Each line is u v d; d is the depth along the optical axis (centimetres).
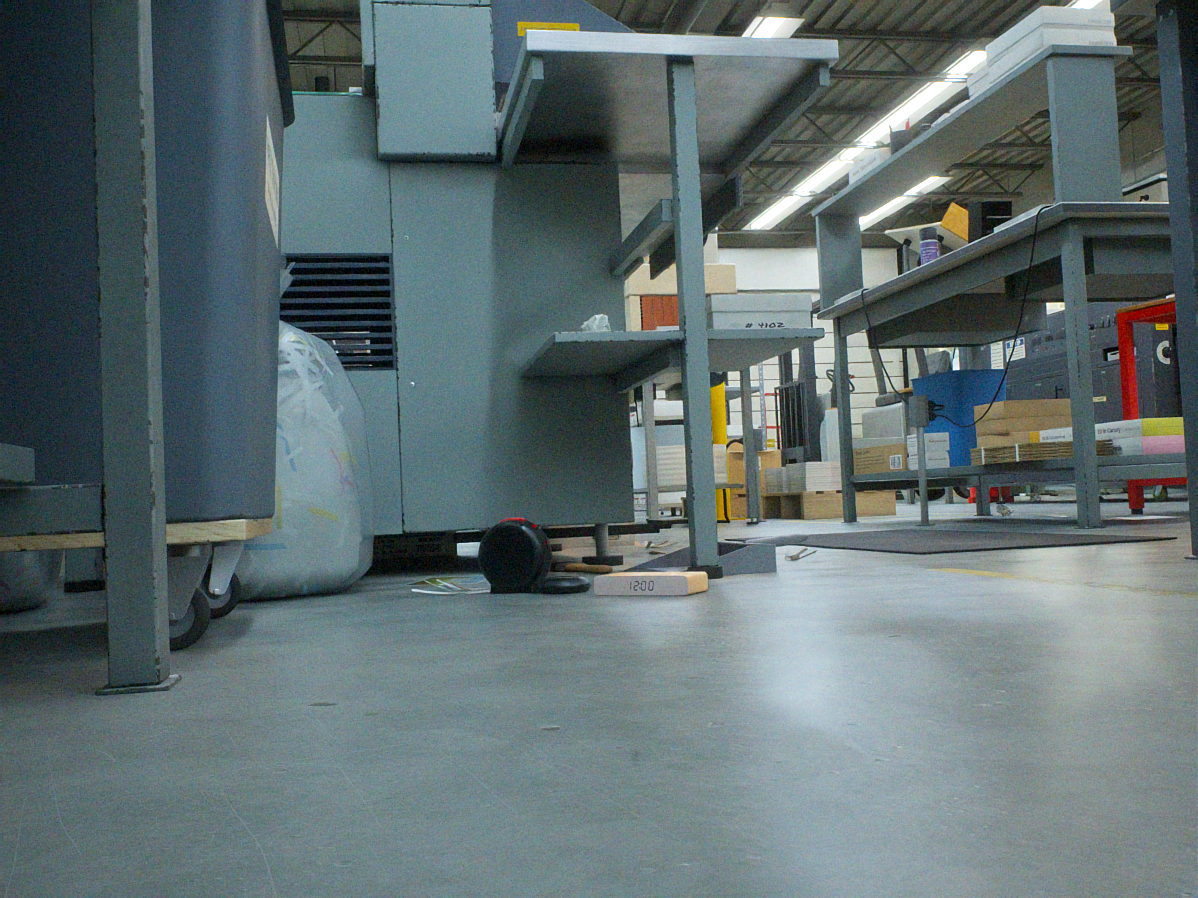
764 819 48.2
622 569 226.8
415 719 74.9
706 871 41.9
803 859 42.8
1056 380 676.1
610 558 240.1
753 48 193.4
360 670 99.2
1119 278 343.4
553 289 238.0
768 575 191.9
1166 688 73.8
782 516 601.1
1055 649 93.1
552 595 170.6
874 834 45.5
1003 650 93.8
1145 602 124.8
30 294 113.4
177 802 55.7
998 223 421.4
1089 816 46.6
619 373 234.8
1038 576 165.2
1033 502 753.0
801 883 40.1
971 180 1203.6
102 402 93.2
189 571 120.1
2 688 98.0
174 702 86.3
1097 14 325.4
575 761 60.6
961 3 762.6
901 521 463.5
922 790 51.7
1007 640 99.6
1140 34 819.6
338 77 842.9
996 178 1189.4
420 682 90.7
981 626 110.3
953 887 39.1
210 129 117.2
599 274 240.0
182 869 45.0
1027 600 132.5
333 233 230.3
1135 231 322.9
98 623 157.8
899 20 785.8
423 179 234.2
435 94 231.5
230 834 49.6
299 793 56.4
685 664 94.0
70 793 58.6
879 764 57.0
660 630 119.0
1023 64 329.2
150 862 46.1
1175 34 185.0
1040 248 334.6
